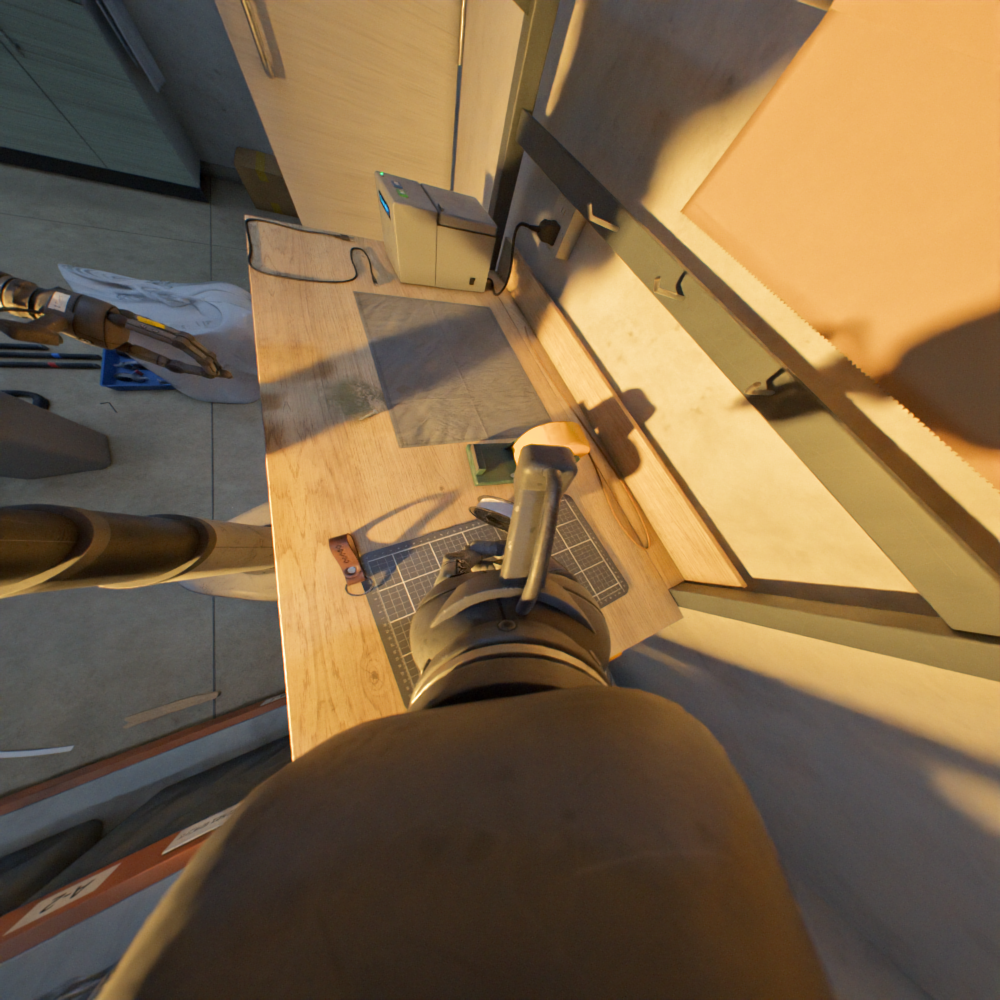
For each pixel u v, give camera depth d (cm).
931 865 28.7
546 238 49.4
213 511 91.1
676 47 29.8
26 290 18.9
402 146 78.0
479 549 13.4
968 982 28.5
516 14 48.1
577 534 41.5
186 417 102.1
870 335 11.0
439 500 37.6
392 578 31.3
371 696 26.3
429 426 42.7
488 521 36.5
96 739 63.9
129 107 121.8
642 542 44.8
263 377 38.3
